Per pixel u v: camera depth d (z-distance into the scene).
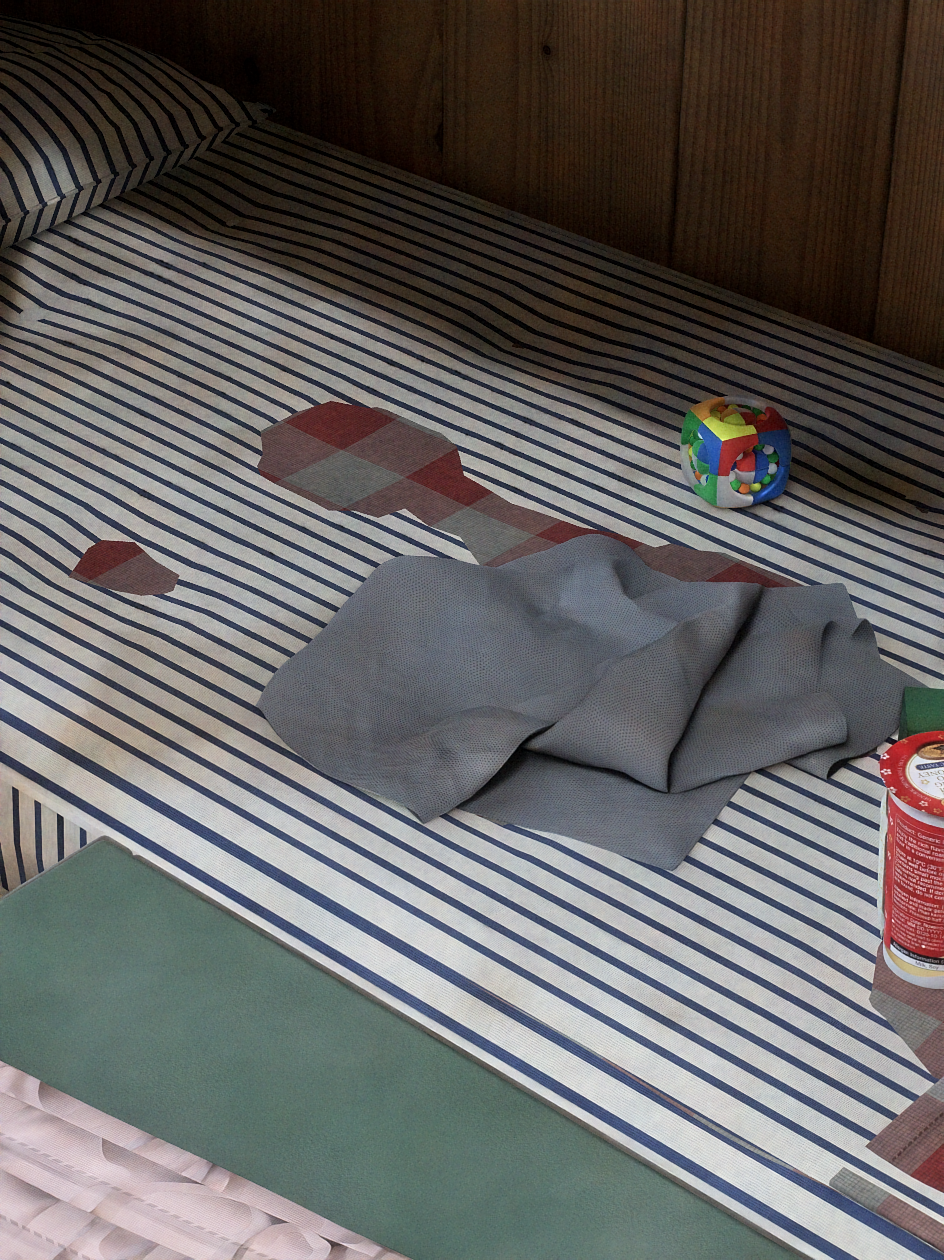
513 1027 1.259
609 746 1.398
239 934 0.862
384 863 1.345
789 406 1.758
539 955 1.287
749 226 1.980
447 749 1.408
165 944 0.857
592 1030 1.245
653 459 1.705
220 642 1.516
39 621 1.530
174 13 2.306
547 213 2.111
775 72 1.905
